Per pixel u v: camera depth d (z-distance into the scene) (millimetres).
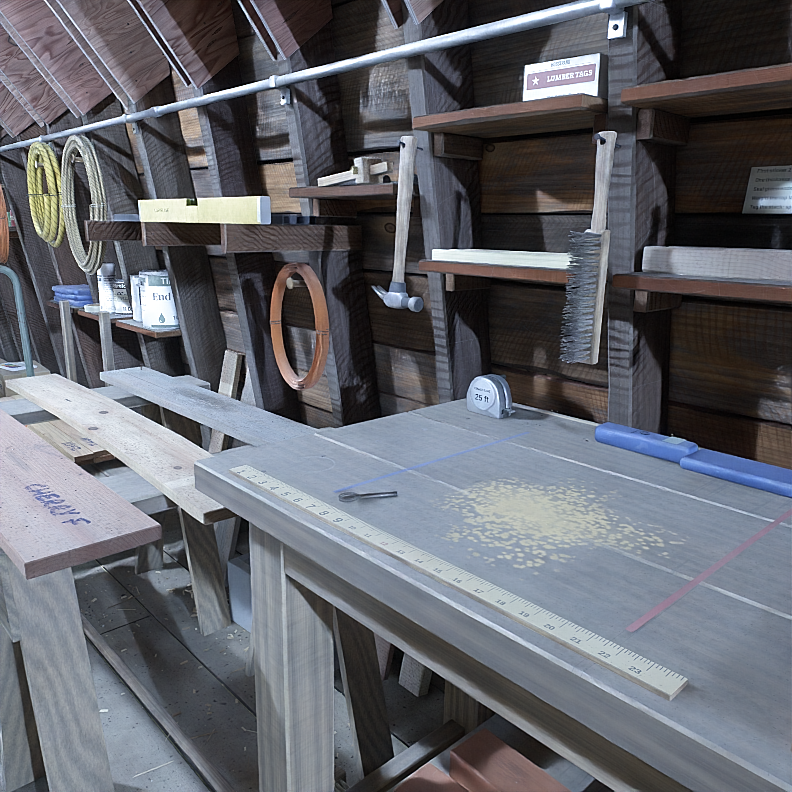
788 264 897
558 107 1007
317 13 1504
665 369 1201
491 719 1350
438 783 1121
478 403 1220
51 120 2642
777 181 989
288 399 2169
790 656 544
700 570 679
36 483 1181
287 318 2094
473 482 900
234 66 1835
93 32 1948
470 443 1060
